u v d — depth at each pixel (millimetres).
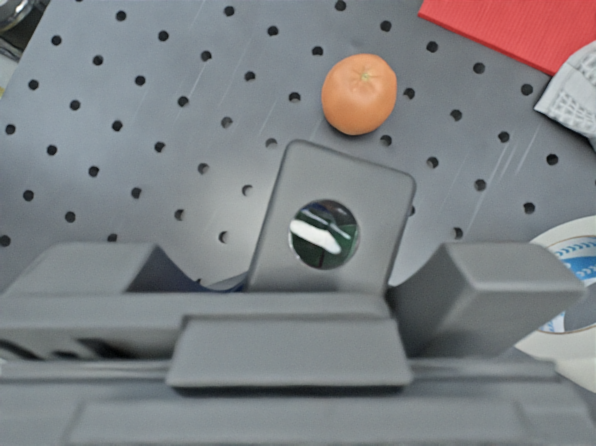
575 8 235
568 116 225
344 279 61
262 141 245
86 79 252
